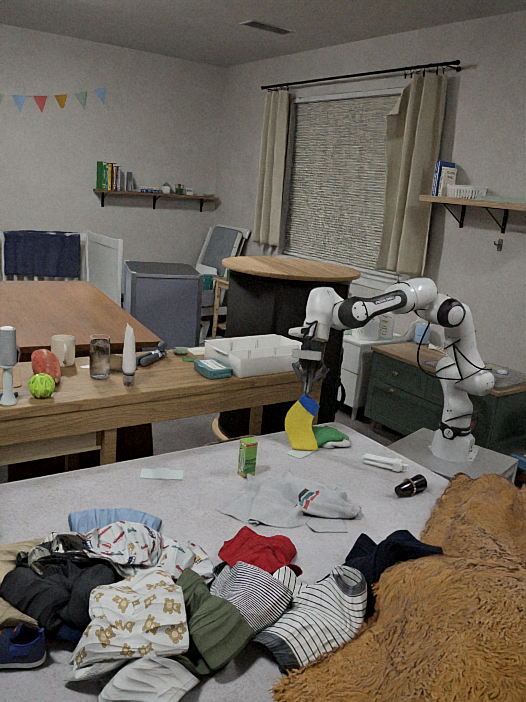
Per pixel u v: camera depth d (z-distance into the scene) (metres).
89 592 1.070
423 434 2.637
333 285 2.954
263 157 4.968
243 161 5.474
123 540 1.230
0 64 4.575
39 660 1.006
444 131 3.672
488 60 3.382
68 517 1.394
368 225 4.333
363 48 4.160
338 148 4.531
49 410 1.753
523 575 1.045
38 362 1.910
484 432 3.075
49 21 4.338
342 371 3.888
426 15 3.458
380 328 3.935
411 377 3.460
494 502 1.618
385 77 4.020
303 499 1.620
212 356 2.271
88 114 5.045
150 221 5.608
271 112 4.810
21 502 1.517
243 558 1.255
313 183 4.786
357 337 3.824
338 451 1.993
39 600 1.036
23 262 4.893
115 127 5.200
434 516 1.559
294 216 5.027
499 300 3.461
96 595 1.047
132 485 1.655
